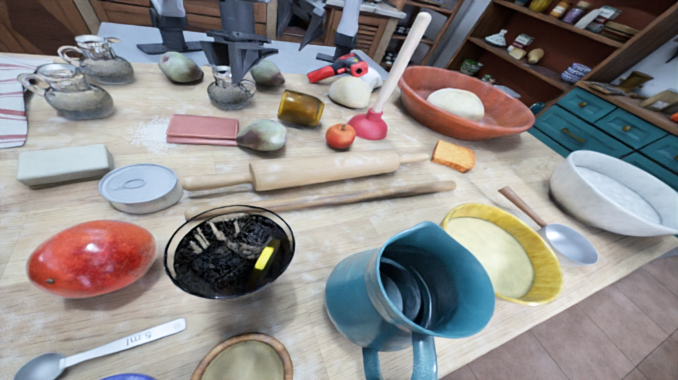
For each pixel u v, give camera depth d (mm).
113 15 1253
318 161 389
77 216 299
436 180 510
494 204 498
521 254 364
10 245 263
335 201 385
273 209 350
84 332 228
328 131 475
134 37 786
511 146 699
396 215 417
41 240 273
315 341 264
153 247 250
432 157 548
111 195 297
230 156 427
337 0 1456
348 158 411
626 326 1280
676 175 1177
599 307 1325
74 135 383
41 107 408
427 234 215
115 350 218
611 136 1358
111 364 218
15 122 368
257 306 275
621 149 1318
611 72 1495
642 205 524
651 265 1662
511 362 1030
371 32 1742
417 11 2205
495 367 1002
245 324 261
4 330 218
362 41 1779
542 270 338
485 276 185
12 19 1155
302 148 485
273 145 413
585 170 578
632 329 1275
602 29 1444
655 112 1263
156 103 481
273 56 927
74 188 323
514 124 684
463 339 300
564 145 1536
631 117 1267
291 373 216
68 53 1332
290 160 376
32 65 472
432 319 240
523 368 1024
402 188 434
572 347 1134
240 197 372
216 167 402
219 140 437
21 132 363
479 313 171
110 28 792
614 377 1082
